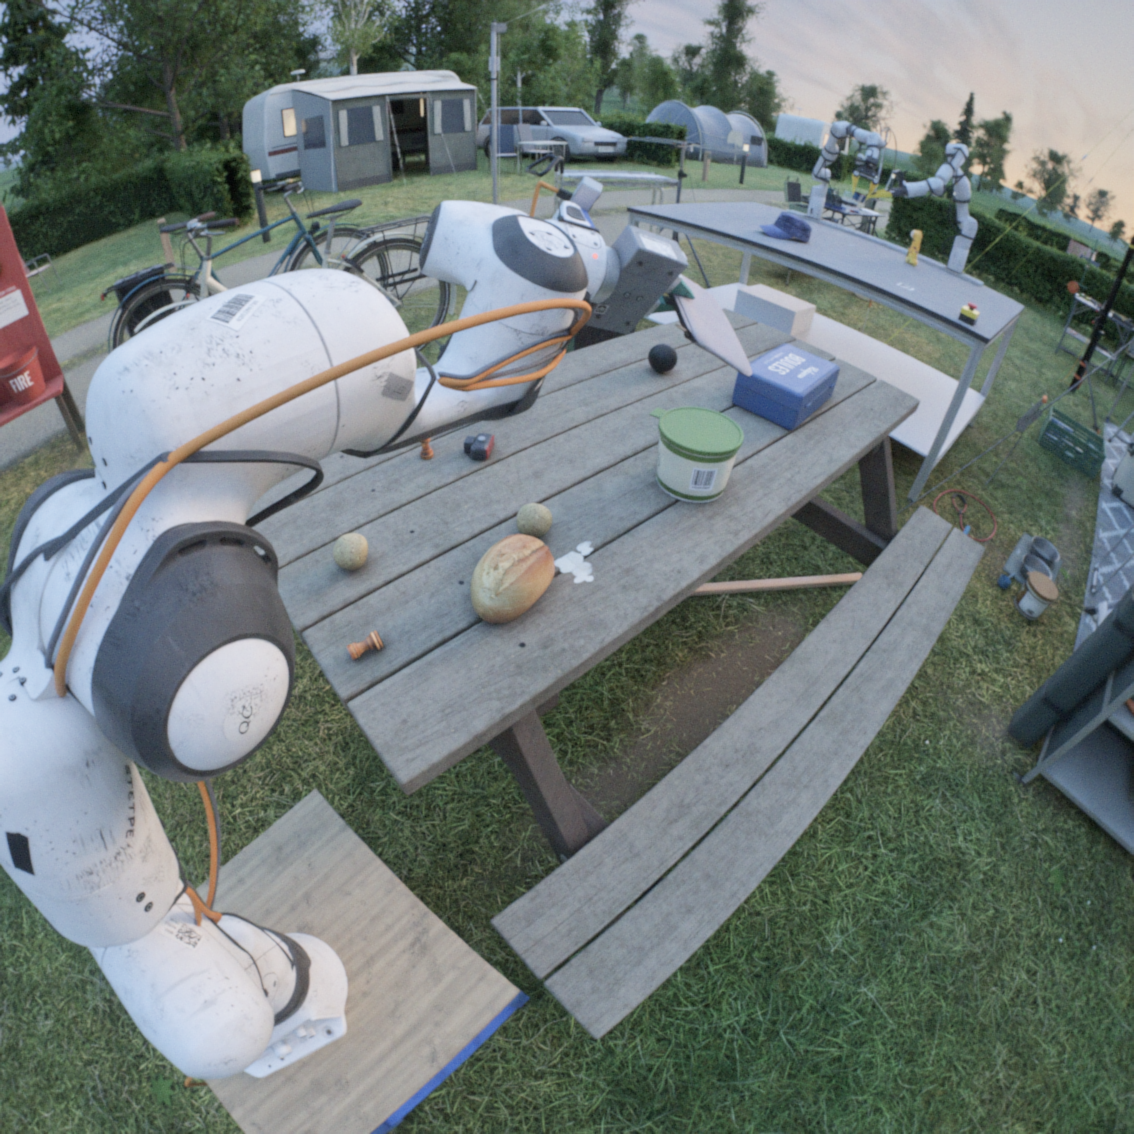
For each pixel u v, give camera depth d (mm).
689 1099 813
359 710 663
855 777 1341
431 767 621
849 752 941
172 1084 720
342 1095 465
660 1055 888
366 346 265
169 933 304
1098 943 885
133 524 201
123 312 2265
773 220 2665
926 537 1380
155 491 202
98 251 8101
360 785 1320
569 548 872
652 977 683
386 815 1255
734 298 3292
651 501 959
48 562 196
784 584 1814
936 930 1012
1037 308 5828
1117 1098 587
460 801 1308
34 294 6199
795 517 1604
